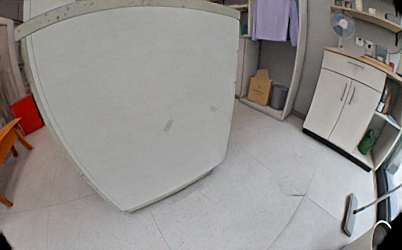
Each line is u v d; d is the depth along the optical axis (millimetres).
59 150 862
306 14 801
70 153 257
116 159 359
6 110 753
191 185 720
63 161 757
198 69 402
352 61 465
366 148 466
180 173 577
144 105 350
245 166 824
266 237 389
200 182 738
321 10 663
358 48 485
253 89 1564
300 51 938
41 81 157
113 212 512
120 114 318
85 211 463
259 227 447
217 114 546
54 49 155
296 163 769
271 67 1510
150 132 396
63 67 185
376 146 411
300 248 270
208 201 622
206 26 349
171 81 367
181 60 356
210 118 531
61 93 202
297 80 1153
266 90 1415
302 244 284
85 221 408
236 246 381
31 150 743
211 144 615
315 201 467
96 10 177
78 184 613
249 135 1120
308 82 1131
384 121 347
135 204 496
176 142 478
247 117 1395
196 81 417
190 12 302
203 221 518
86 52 208
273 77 1534
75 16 155
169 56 331
